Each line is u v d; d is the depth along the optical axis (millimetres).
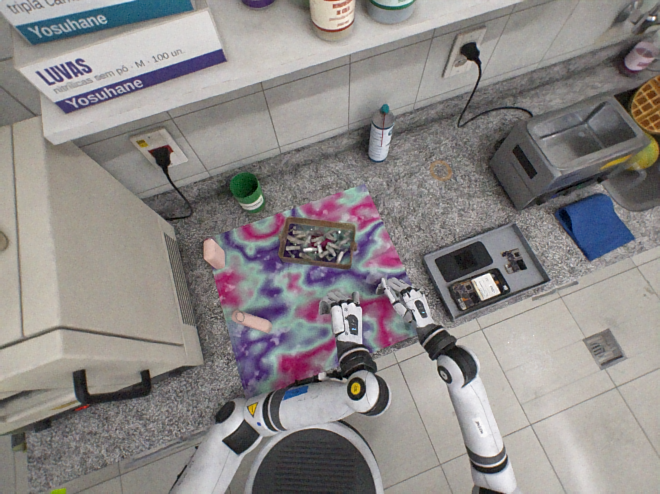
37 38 382
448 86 950
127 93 456
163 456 1559
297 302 877
